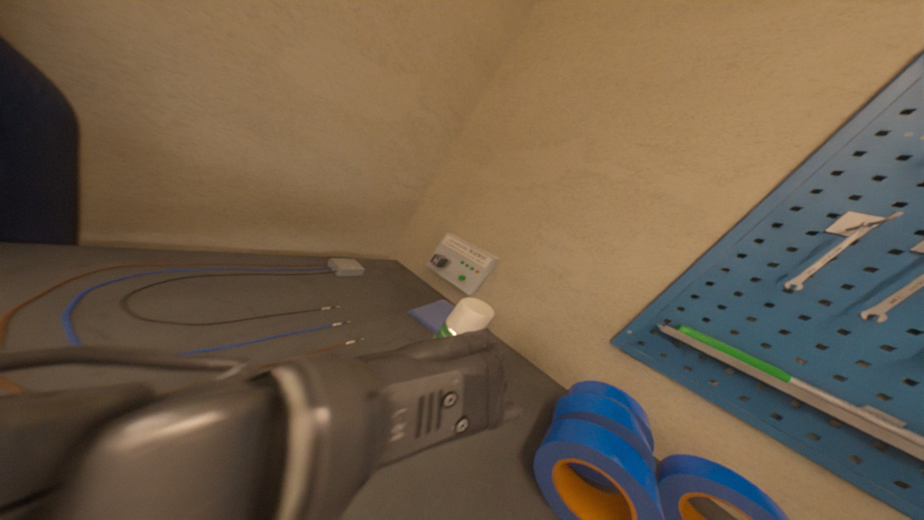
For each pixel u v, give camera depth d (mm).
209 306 350
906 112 309
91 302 287
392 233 851
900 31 317
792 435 323
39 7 264
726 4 422
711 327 379
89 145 339
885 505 290
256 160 472
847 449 298
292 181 537
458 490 249
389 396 89
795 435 322
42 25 271
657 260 442
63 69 294
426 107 635
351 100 513
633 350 432
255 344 319
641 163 472
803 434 318
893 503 277
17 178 301
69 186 344
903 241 290
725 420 373
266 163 485
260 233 562
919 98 294
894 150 300
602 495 275
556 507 265
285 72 421
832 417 307
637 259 460
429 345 119
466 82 666
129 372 235
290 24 390
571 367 509
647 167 466
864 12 336
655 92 471
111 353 59
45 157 309
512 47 683
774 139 373
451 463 272
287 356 321
